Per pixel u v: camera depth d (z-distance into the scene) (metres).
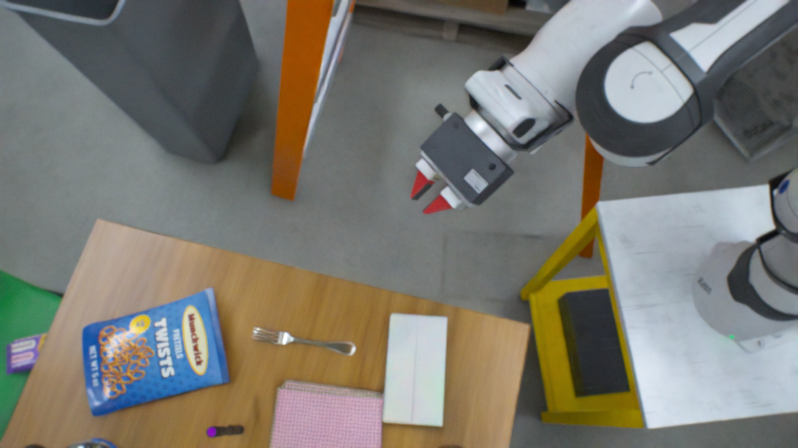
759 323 0.814
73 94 1.976
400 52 1.982
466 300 1.689
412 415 0.858
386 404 0.864
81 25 1.166
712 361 0.879
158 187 1.846
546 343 1.493
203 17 1.508
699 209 0.961
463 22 1.872
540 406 1.584
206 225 1.797
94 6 1.426
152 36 1.293
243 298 0.959
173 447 0.884
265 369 0.919
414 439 0.876
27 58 2.034
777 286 0.729
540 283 1.447
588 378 1.363
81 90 1.980
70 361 0.934
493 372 0.905
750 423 1.547
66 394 0.916
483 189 0.576
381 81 1.946
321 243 1.764
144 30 1.256
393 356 0.887
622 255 0.940
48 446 0.891
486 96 0.509
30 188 1.862
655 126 0.425
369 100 1.923
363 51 1.989
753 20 0.415
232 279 0.970
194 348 0.899
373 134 1.881
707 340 0.890
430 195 1.803
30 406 0.912
